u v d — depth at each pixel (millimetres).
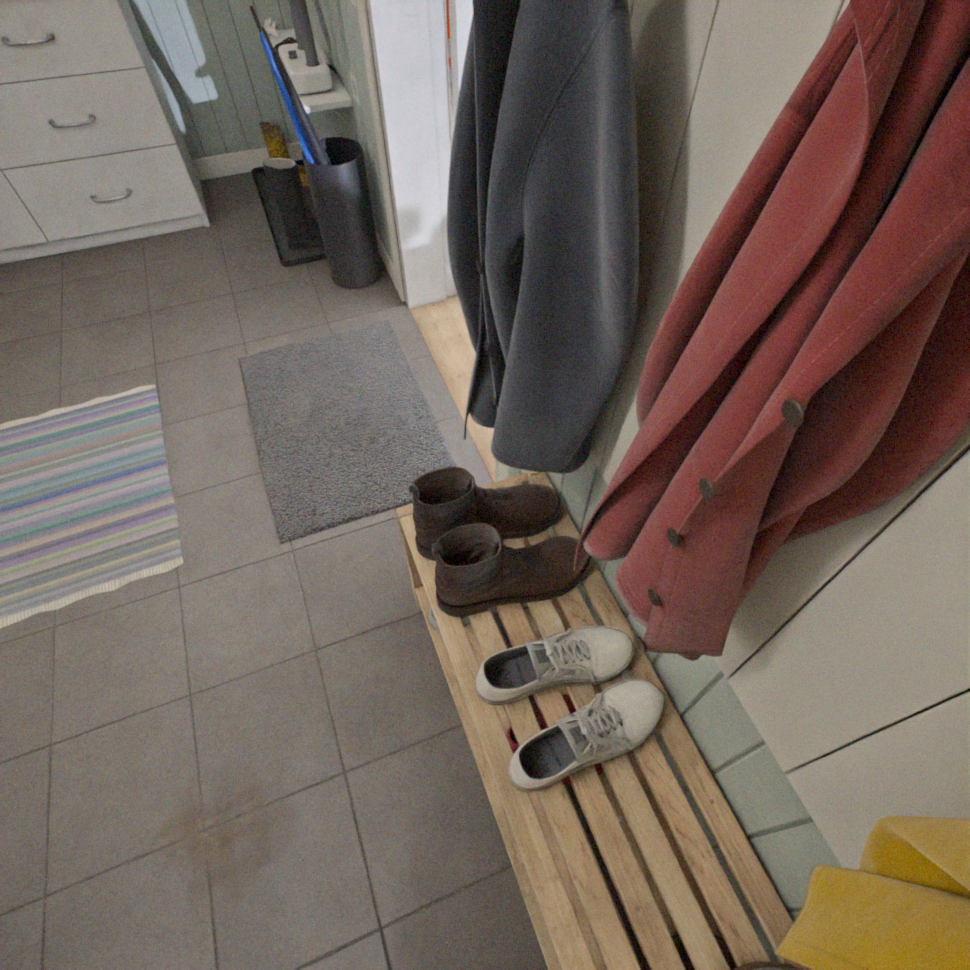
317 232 2450
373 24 1546
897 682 504
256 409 1963
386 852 1260
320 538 1697
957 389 349
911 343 311
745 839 882
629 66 470
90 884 1224
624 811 904
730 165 508
